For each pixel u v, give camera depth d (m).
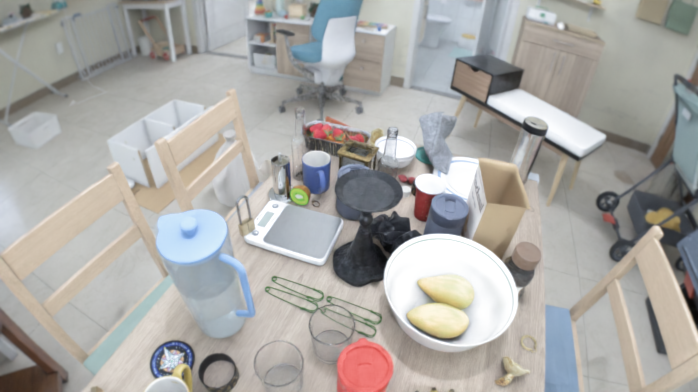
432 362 0.622
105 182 0.817
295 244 0.804
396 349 0.641
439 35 4.730
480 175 0.783
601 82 2.801
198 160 2.335
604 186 2.433
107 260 0.857
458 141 2.770
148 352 0.583
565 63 2.570
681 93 1.469
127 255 1.644
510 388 0.579
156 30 4.219
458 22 5.131
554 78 2.674
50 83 3.176
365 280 0.756
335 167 1.097
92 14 3.404
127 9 3.761
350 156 0.923
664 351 1.309
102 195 0.814
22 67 2.639
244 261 0.784
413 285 0.737
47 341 1.203
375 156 0.975
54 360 1.053
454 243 0.743
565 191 2.342
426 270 0.758
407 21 3.166
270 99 3.156
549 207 2.187
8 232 1.642
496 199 0.889
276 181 0.919
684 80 1.396
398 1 3.083
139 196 2.000
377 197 0.668
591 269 1.769
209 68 3.764
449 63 4.369
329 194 0.993
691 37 2.249
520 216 0.713
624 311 0.795
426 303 0.722
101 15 3.525
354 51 2.651
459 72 2.465
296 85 3.441
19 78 2.807
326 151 1.140
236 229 0.861
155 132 2.238
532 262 0.649
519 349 0.643
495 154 2.660
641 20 2.371
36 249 0.660
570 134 1.977
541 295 0.751
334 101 3.188
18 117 2.765
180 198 1.048
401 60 3.413
